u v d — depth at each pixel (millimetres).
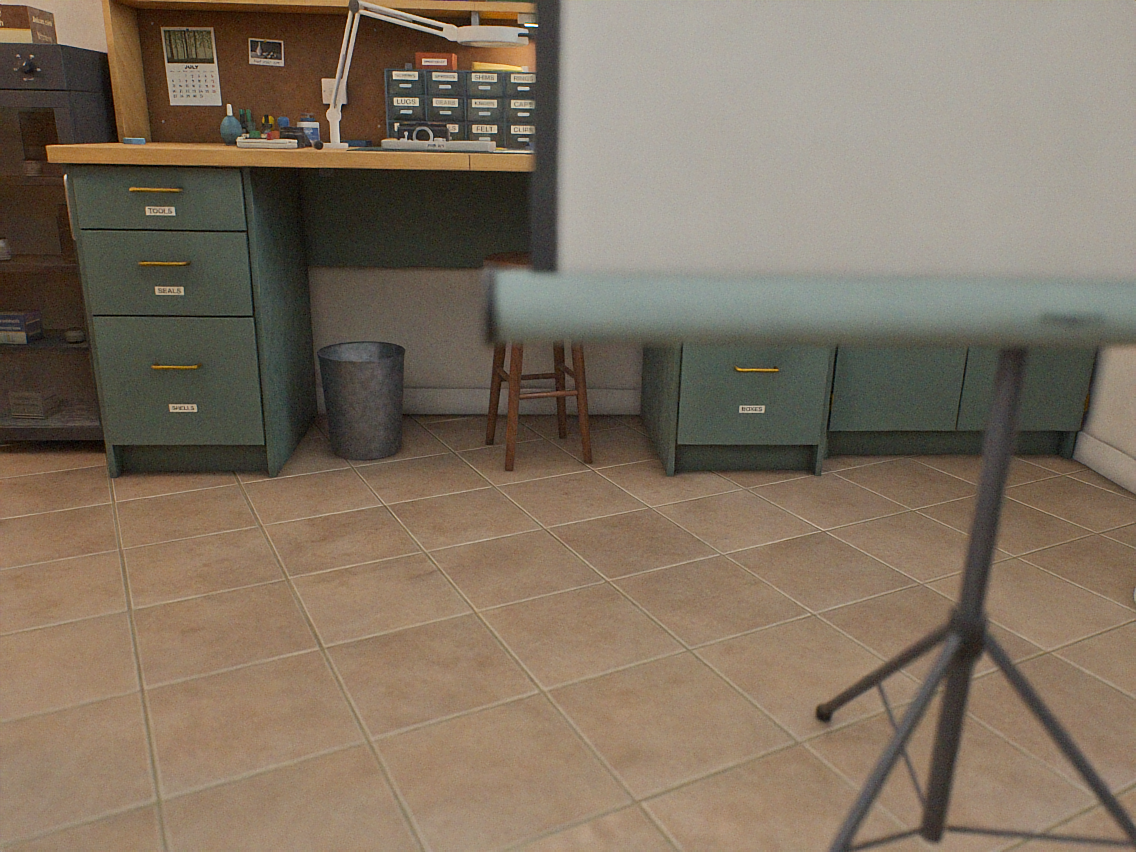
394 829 1267
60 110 2362
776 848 1248
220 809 1297
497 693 1577
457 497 2409
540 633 1767
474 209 2861
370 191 2825
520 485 2499
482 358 3061
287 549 2094
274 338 2501
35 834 1245
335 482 2493
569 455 2743
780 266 853
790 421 2539
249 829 1261
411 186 2828
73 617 1789
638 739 1465
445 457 2699
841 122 817
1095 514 2387
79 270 2489
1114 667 1694
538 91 793
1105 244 866
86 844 1229
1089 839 1033
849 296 838
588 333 836
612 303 824
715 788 1359
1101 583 2015
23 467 2552
